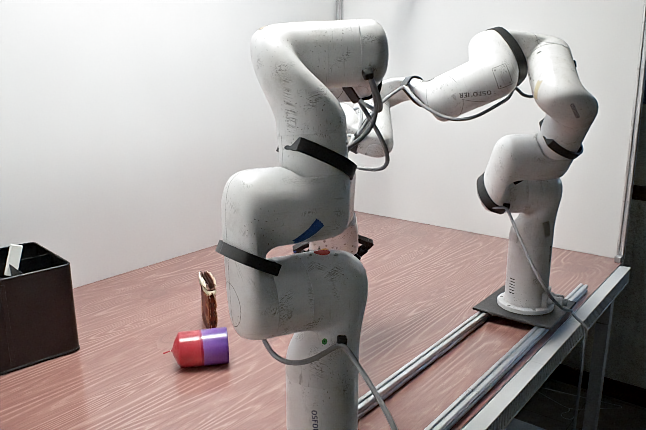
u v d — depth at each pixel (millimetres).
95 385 1094
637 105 1666
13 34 1353
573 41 1755
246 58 1923
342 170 714
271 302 683
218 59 1834
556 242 1900
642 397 2551
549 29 1791
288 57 702
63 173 1499
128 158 1640
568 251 1865
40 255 1318
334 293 715
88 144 1541
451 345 1236
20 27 1362
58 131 1472
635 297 2509
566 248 1884
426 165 2142
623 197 1731
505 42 1092
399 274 1670
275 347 1245
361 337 1289
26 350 1150
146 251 1732
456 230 2102
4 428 960
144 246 1724
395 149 2210
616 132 1729
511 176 1213
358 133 1161
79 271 1574
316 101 695
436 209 2150
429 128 2106
